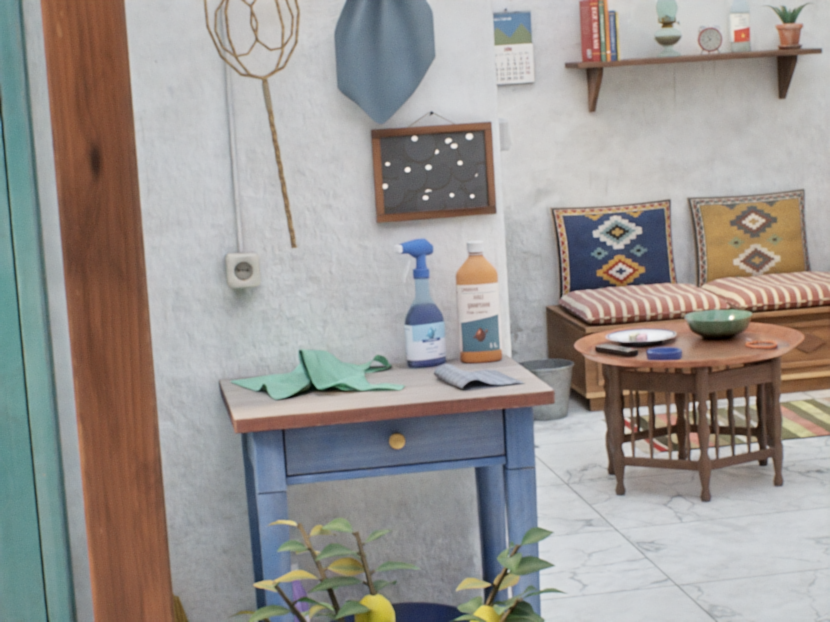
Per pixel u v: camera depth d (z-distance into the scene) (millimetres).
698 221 7885
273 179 3952
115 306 2141
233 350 3986
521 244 7859
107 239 2130
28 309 3464
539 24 7750
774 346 6065
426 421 3662
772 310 7424
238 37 3900
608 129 7855
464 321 3966
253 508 3935
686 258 7985
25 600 3536
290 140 3947
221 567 4044
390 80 3909
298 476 3636
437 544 4115
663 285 7672
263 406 3658
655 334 6386
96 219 2125
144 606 2193
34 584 3535
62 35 2092
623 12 7801
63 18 2090
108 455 2163
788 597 4936
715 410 5923
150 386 2160
